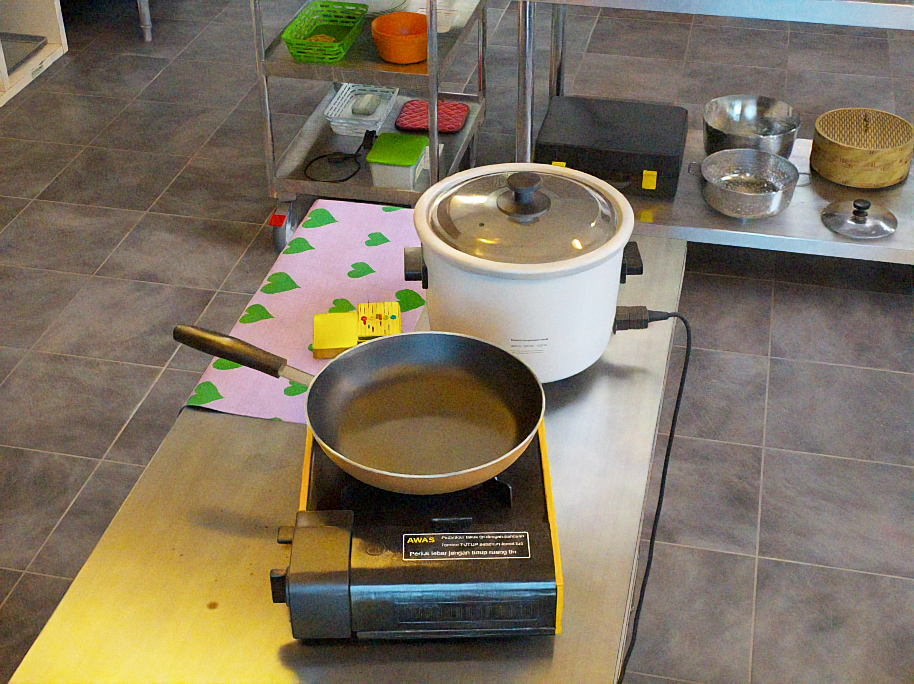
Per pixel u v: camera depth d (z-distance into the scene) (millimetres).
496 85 4469
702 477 2829
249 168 3991
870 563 2616
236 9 5049
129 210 3786
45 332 3287
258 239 3650
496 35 4825
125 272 3514
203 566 1484
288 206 3535
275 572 1365
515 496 1451
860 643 2447
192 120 4263
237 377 1767
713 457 2882
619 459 1631
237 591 1453
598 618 1417
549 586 1338
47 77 4544
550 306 1632
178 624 1414
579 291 1636
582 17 4963
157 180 3932
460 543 1370
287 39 3310
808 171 3527
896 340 3239
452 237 1650
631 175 3388
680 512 2739
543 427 1541
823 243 3237
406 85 3254
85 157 4056
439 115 3804
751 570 2602
